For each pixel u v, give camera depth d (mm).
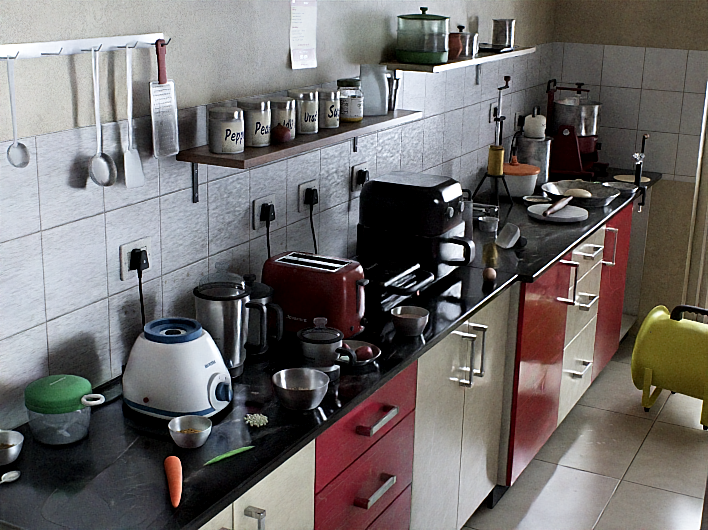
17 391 2180
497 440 3520
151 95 2373
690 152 5029
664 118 5047
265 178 2940
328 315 2684
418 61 3446
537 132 4664
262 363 2569
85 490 1937
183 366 2193
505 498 3704
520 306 3400
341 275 2665
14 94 1999
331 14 3150
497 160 4213
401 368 2600
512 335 3435
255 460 2071
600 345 4533
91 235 2315
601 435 4225
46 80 2128
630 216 4695
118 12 2292
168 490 1946
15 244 2112
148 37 2383
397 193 3154
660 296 5267
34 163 2125
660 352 4353
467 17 4141
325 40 3141
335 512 2427
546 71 5178
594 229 4010
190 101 2578
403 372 2674
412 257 3176
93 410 2278
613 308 4662
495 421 3466
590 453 4065
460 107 4205
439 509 3089
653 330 4405
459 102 4187
